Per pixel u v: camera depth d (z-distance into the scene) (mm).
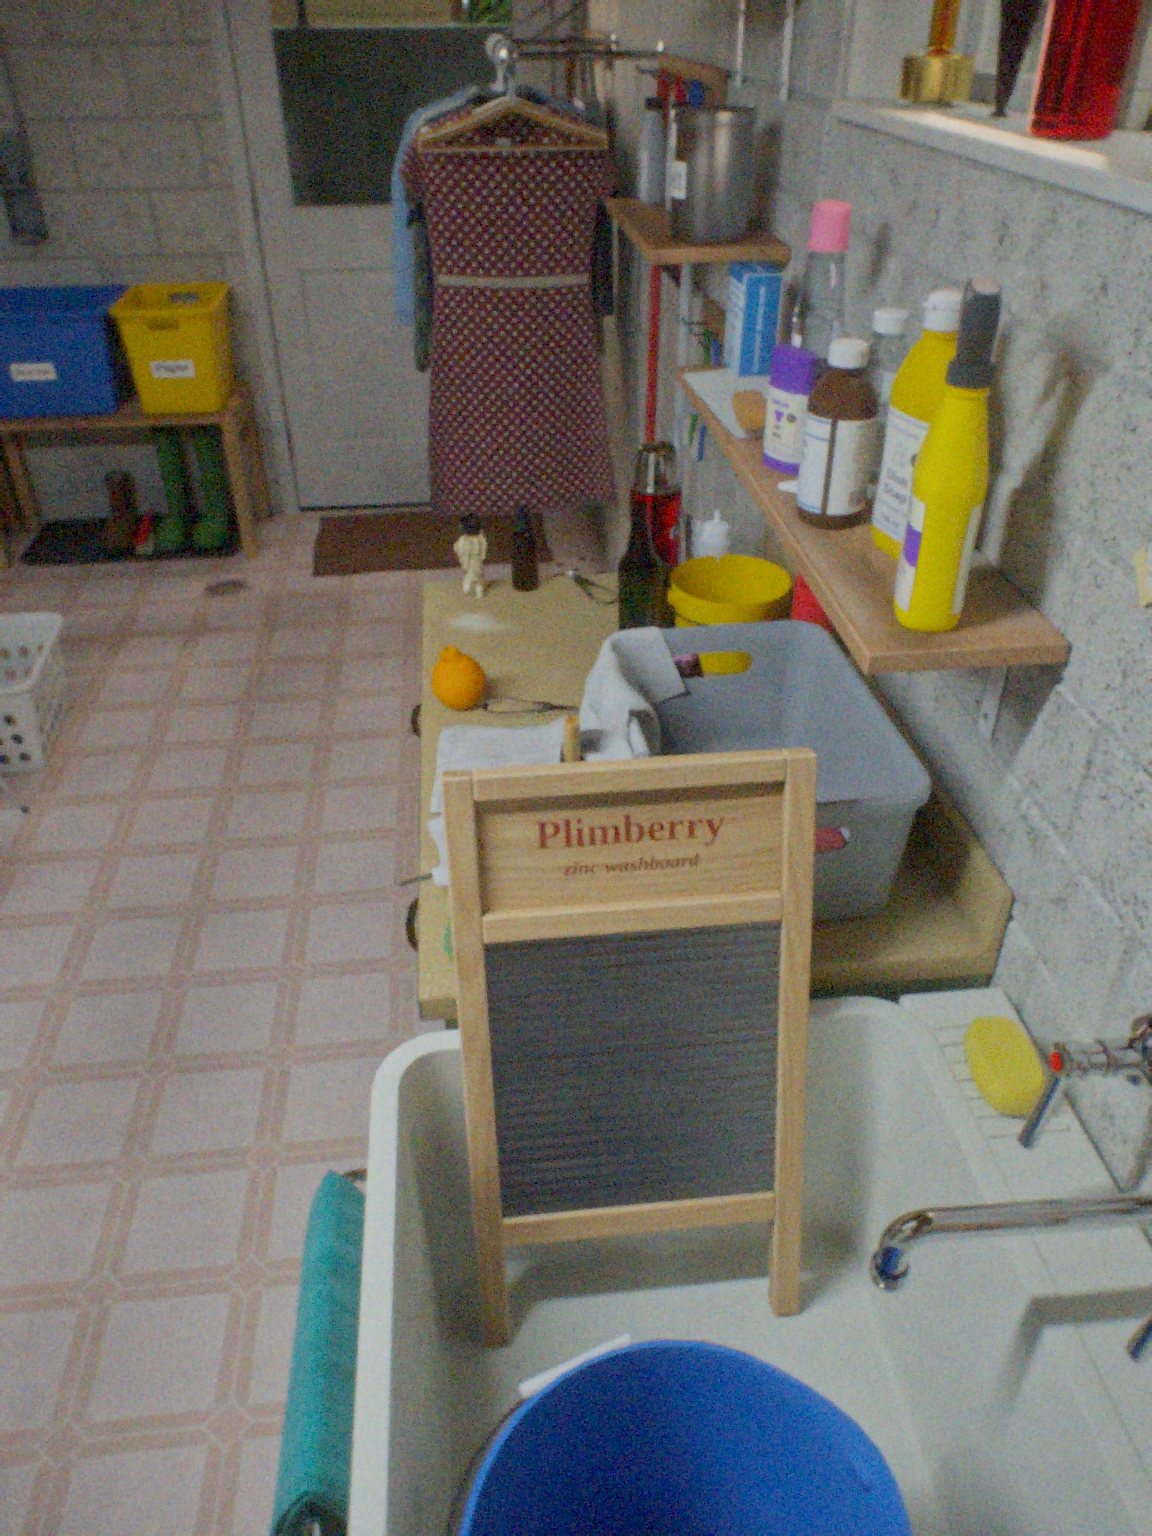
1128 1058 791
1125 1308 821
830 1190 1180
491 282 2835
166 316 3554
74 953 2368
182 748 3009
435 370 2955
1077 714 933
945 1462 980
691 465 2417
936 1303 991
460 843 938
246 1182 1911
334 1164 1939
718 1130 1061
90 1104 2046
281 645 3481
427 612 1696
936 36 1262
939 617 932
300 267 3909
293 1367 864
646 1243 1195
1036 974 1034
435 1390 1026
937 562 908
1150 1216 760
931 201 1150
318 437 4233
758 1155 1077
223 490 4141
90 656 3428
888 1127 1090
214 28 3498
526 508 1689
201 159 3700
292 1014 2224
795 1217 1095
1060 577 944
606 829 960
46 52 3497
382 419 4226
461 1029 993
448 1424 1052
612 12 3074
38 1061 2129
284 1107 2039
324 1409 808
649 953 995
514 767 940
